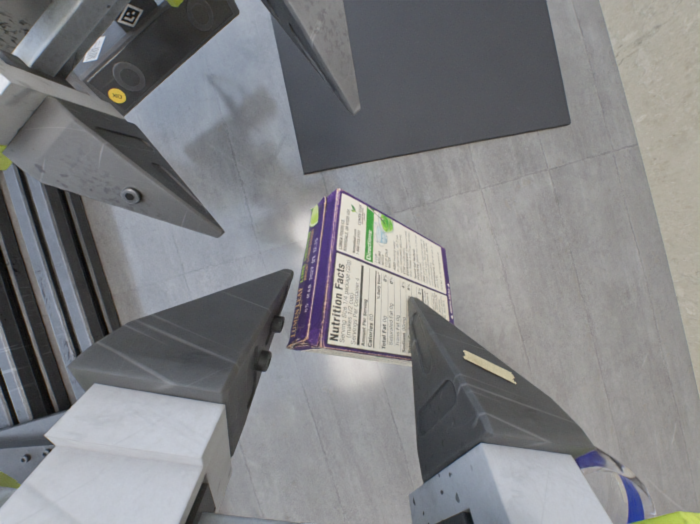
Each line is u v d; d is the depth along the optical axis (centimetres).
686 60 20.3
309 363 23.7
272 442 23.7
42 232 19.9
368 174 23.7
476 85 23.7
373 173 23.7
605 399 25.3
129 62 15.9
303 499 23.9
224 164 23.0
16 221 22.2
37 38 6.7
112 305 22.4
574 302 25.0
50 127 7.1
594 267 25.0
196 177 22.9
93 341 19.9
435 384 6.9
